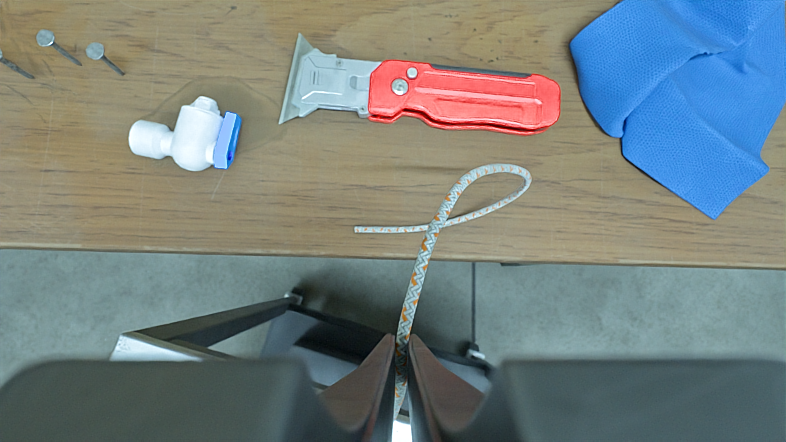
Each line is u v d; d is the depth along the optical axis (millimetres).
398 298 1125
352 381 89
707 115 305
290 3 299
